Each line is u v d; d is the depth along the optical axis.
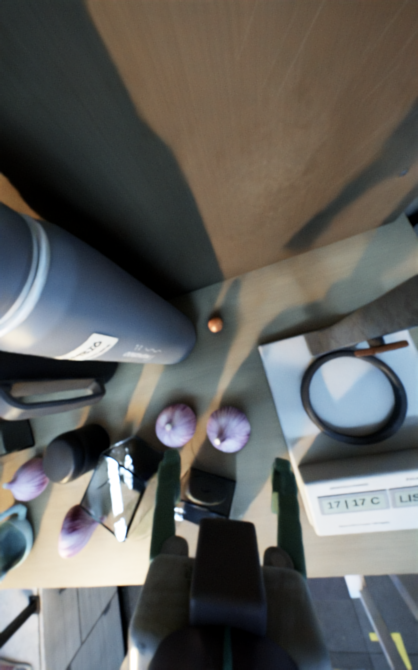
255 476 0.291
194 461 0.315
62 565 0.341
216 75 0.112
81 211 0.169
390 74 0.130
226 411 0.283
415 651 0.845
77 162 0.135
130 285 0.172
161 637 0.084
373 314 0.144
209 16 0.093
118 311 0.154
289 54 0.111
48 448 0.303
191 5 0.090
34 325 0.112
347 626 0.909
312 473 0.235
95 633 0.941
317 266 0.315
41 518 0.365
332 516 0.224
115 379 0.372
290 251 0.308
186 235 0.224
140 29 0.092
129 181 0.155
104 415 0.366
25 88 0.101
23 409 0.207
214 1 0.090
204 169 0.160
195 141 0.140
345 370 0.266
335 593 0.744
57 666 0.785
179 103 0.119
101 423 0.365
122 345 0.178
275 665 0.074
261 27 0.100
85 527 0.303
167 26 0.093
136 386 0.359
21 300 0.103
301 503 0.272
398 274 0.286
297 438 0.268
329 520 0.226
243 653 0.073
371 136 0.166
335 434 0.249
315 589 0.760
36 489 0.345
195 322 0.351
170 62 0.104
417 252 0.285
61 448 0.297
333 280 0.306
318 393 0.270
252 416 0.304
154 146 0.137
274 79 0.119
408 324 0.116
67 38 0.090
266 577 0.104
